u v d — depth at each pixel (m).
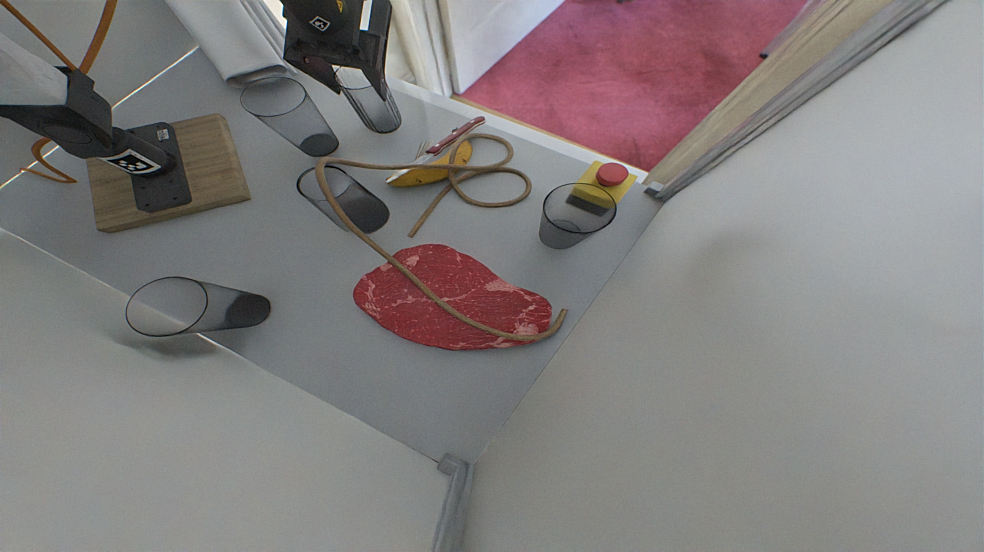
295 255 0.432
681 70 1.427
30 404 0.200
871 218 0.114
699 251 0.227
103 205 0.435
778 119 0.272
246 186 0.457
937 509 0.057
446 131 0.489
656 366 0.171
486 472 0.301
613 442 0.157
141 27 0.473
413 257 0.412
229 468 0.222
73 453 0.183
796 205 0.161
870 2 0.503
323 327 0.404
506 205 0.447
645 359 0.186
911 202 0.105
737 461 0.095
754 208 0.199
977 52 0.126
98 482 0.173
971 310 0.072
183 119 0.497
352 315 0.408
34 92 0.290
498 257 0.430
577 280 0.421
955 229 0.087
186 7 0.437
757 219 0.186
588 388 0.229
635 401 0.165
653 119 1.351
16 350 0.239
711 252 0.209
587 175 0.405
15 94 0.288
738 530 0.082
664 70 1.427
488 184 0.462
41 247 0.436
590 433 0.182
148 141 0.453
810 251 0.130
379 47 0.332
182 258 0.431
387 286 0.401
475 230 0.442
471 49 1.230
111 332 0.318
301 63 0.347
